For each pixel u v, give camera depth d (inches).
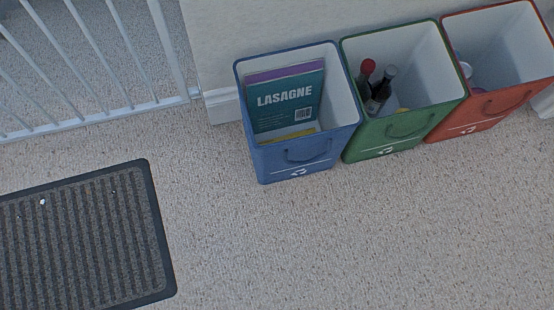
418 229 48.86
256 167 44.51
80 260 46.29
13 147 50.10
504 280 47.49
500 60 48.81
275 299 46.08
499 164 51.53
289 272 46.97
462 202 49.98
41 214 47.60
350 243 48.13
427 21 41.79
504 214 49.72
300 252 47.65
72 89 60.93
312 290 46.49
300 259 47.42
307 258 47.48
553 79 40.99
